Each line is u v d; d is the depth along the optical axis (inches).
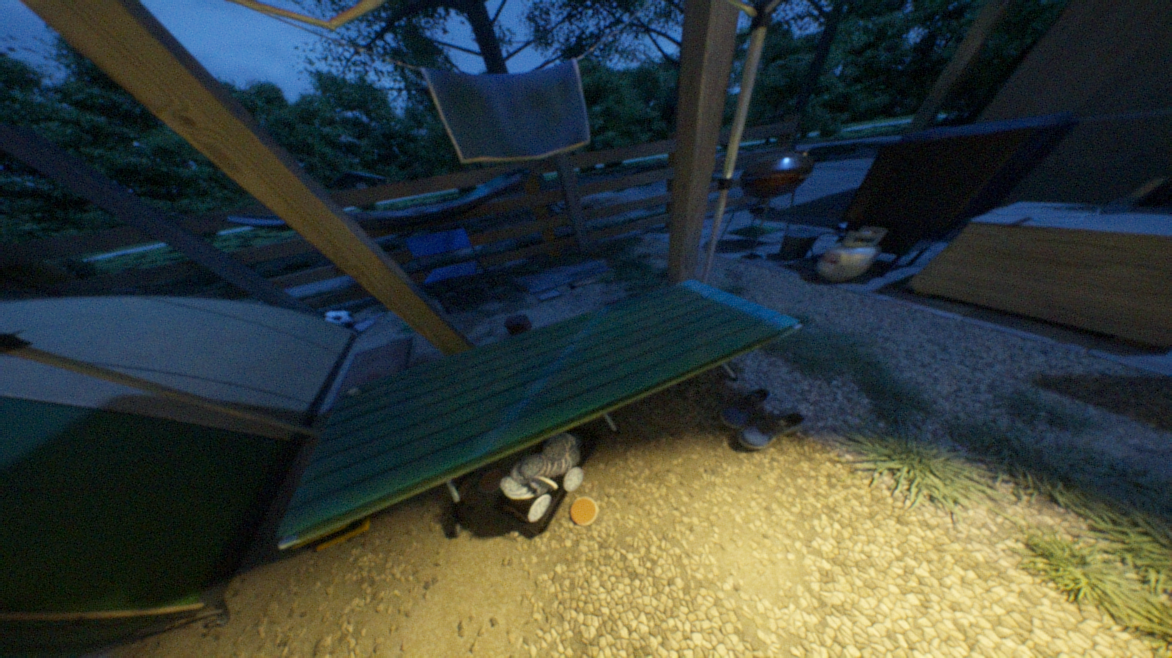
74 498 29.58
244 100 1116.58
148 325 47.61
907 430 38.90
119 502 31.51
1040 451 33.97
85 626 24.87
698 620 26.53
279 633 29.75
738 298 47.40
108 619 26.94
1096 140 80.83
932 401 42.44
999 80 91.90
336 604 31.20
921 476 33.53
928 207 60.23
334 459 29.90
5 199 827.02
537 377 37.06
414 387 38.74
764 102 703.82
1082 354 45.94
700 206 54.59
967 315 58.19
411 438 31.04
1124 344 46.38
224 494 38.90
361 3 19.63
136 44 20.54
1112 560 26.16
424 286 122.99
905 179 61.09
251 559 36.41
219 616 31.62
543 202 111.09
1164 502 28.51
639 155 113.33
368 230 87.93
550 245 126.55
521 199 106.78
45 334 38.89
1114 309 45.33
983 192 56.85
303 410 56.80
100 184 61.00
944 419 39.50
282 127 1148.14
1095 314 47.07
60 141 827.63
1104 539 27.41
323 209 31.62
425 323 48.08
